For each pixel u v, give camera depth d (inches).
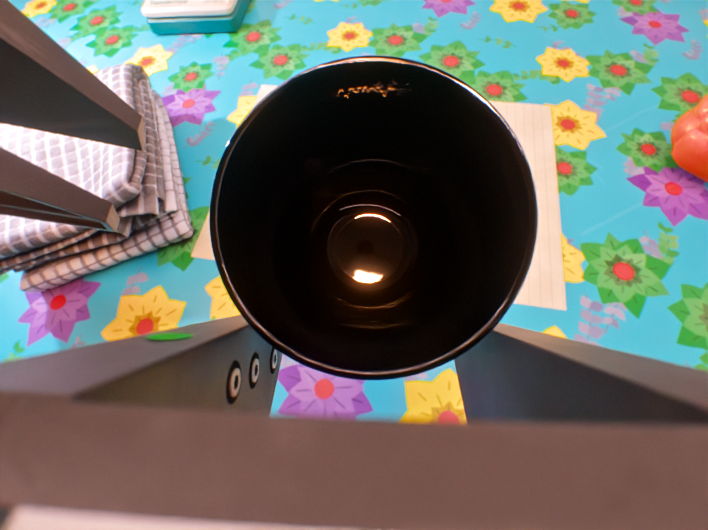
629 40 15.65
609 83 14.59
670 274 10.94
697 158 11.16
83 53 18.16
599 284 10.98
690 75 14.50
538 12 16.90
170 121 15.44
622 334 10.29
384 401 10.00
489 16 17.00
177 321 11.46
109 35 18.67
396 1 18.04
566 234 11.79
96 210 4.07
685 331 10.18
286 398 10.22
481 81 15.12
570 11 16.79
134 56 17.68
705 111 10.80
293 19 17.99
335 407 10.03
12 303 12.17
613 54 15.32
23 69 3.87
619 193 12.31
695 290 10.67
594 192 12.40
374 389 10.16
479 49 16.02
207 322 3.44
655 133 13.32
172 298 11.82
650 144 13.12
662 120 13.57
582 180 12.65
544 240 11.74
